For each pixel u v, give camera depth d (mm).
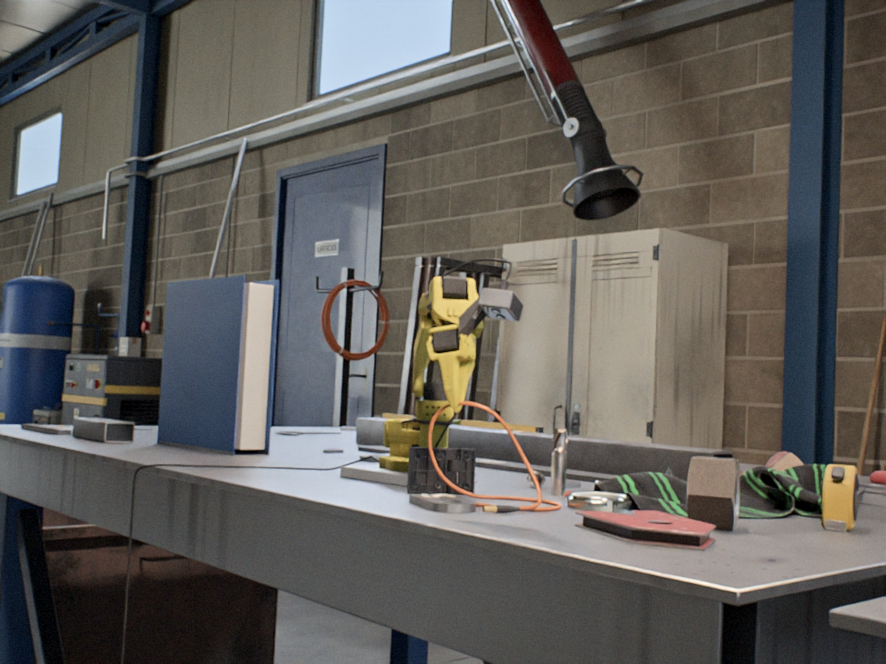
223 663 2909
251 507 1330
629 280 4095
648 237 4032
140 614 2740
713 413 4235
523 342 4526
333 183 6783
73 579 2618
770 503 1308
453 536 969
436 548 1046
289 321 7074
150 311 8538
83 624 2634
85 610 2638
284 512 1269
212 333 1802
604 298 4188
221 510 1390
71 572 2614
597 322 4206
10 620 2058
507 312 1175
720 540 983
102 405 7265
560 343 4349
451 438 1927
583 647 889
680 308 4083
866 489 1650
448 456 1273
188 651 2835
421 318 1400
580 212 4570
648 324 4007
